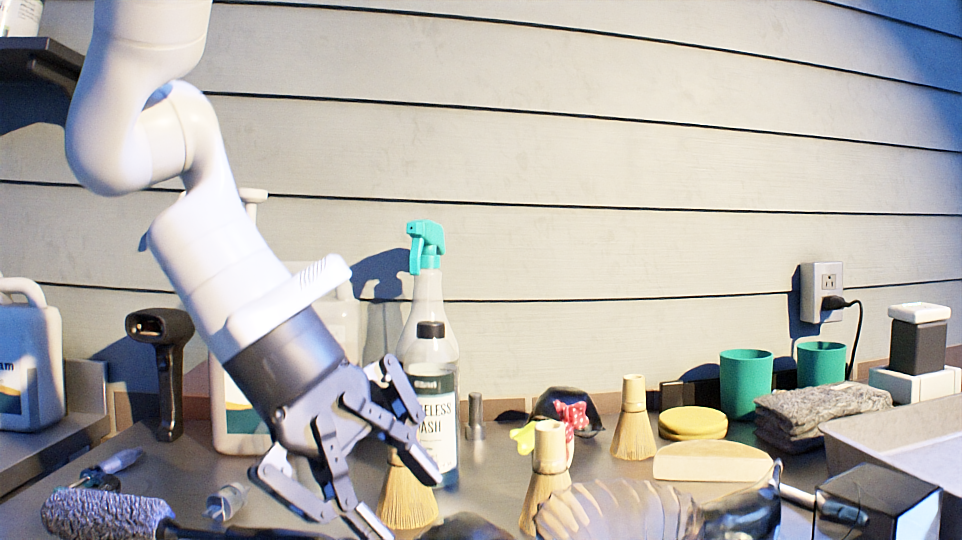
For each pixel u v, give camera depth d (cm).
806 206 100.3
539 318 82.7
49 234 58.5
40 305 50.6
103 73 24.5
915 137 112.4
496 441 68.8
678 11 96.2
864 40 111.0
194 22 26.7
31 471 40.8
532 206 84.5
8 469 37.3
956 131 117.8
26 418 45.7
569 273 84.5
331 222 73.9
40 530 29.8
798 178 100.8
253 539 33.2
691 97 95.0
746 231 96.2
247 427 54.3
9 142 57.1
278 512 43.1
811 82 104.9
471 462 61.1
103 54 24.1
